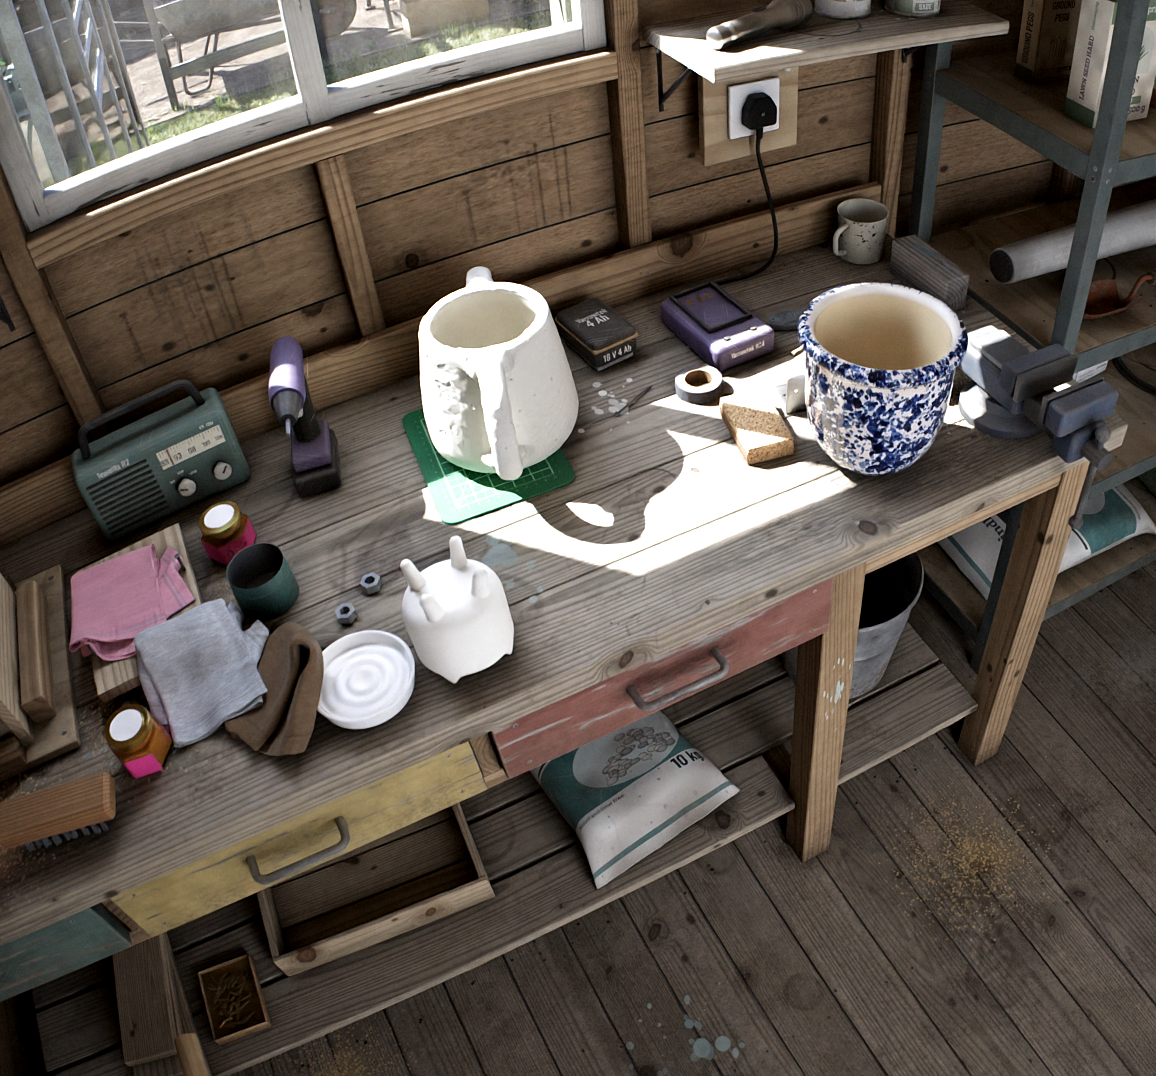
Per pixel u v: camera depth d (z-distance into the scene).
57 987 1.459
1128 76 1.202
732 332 1.414
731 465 1.293
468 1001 1.679
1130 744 2.038
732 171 1.552
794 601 1.234
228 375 1.324
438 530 1.217
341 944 1.517
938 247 1.772
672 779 1.690
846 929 1.783
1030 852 1.880
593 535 1.212
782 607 1.229
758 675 1.942
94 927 0.948
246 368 1.334
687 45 1.202
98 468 1.123
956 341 1.152
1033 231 1.824
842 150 1.631
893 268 1.586
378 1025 1.640
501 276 1.467
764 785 1.784
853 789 1.977
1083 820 1.924
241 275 1.240
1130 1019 1.651
